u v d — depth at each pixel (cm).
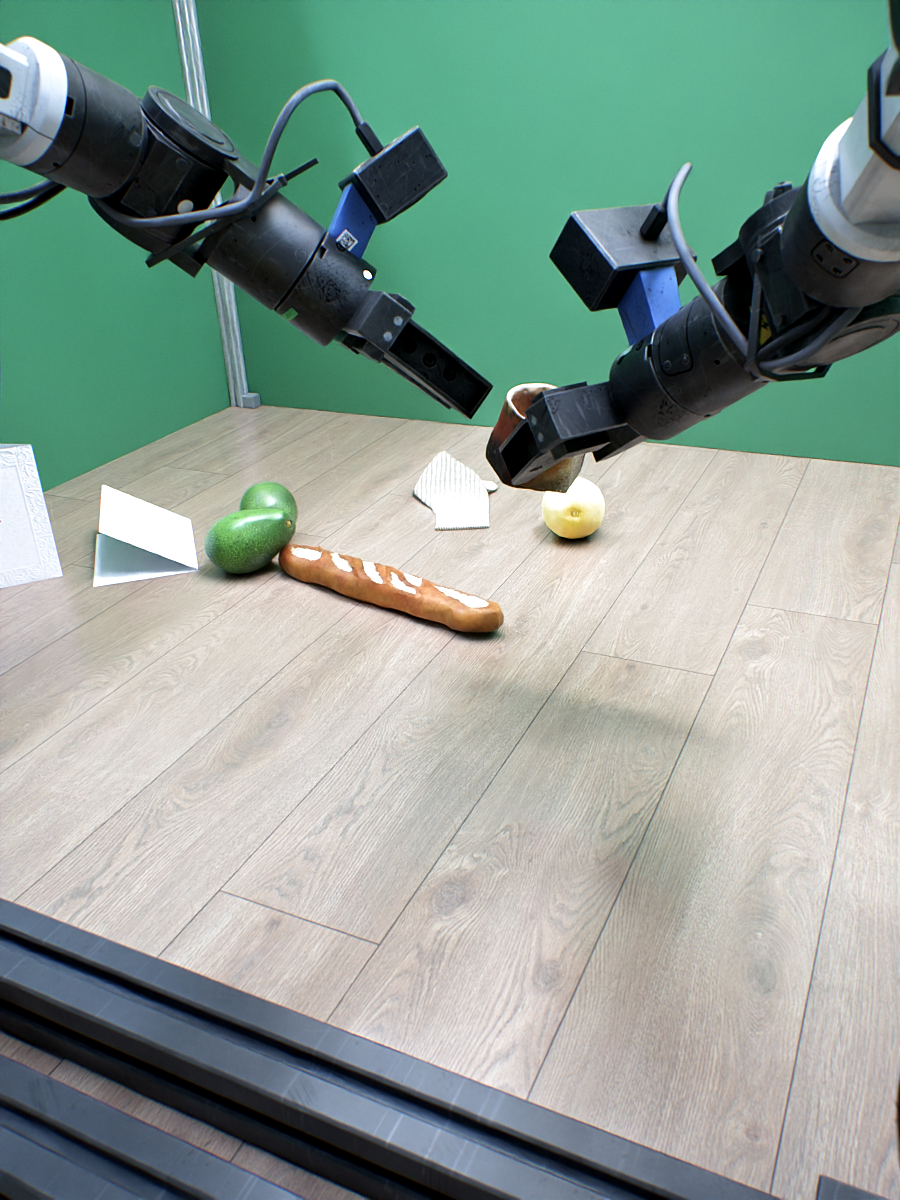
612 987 49.0
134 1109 44.3
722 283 50.0
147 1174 37.7
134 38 117.5
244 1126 42.1
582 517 93.3
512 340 123.6
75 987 45.5
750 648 77.2
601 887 55.1
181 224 55.1
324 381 138.2
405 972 50.5
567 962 50.6
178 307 131.4
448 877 56.4
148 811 62.9
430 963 50.9
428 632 81.9
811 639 78.0
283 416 139.1
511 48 109.2
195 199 56.0
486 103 112.9
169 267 128.8
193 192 55.5
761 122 101.9
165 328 129.9
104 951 47.3
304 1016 43.4
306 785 64.5
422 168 57.0
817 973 49.2
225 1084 41.3
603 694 72.4
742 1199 35.5
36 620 87.2
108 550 100.0
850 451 111.8
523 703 71.9
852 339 46.2
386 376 133.6
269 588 90.7
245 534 90.0
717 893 54.3
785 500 103.3
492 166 115.6
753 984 48.8
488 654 78.3
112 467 123.0
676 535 96.8
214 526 91.9
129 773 66.6
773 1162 40.8
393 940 52.4
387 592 84.5
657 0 101.3
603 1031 46.8
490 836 59.3
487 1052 46.1
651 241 55.7
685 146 105.9
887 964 49.5
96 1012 44.2
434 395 66.5
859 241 37.9
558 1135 38.0
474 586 89.0
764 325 50.3
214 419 139.4
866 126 34.5
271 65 122.0
